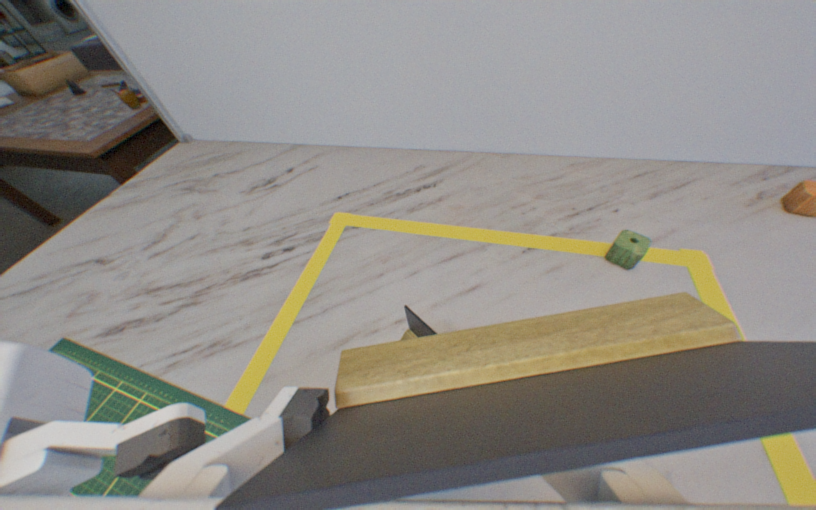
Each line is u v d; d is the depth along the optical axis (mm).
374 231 551
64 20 6996
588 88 534
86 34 6934
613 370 89
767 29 425
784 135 520
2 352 98
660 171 582
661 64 484
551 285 441
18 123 1553
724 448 300
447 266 482
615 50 484
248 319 454
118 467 84
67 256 589
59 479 90
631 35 465
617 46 479
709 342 102
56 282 545
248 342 428
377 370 109
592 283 436
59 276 554
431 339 119
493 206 563
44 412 100
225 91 717
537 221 527
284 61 626
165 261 553
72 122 1488
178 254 561
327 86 647
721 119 524
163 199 685
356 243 535
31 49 6412
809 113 488
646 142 583
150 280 525
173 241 587
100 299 508
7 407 90
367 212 587
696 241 467
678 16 436
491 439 51
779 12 410
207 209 644
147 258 563
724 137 545
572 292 430
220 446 69
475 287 451
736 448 299
